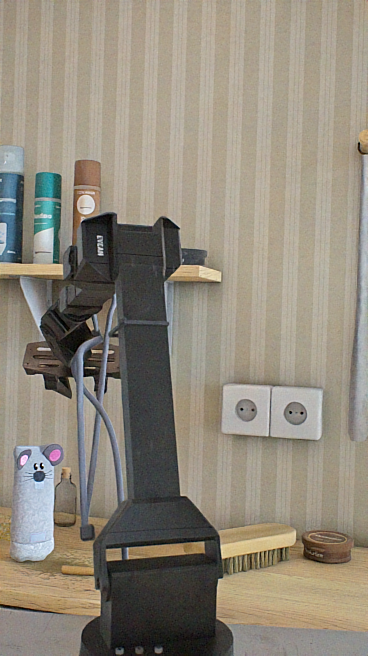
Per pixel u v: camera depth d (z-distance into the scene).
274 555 1.137
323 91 1.268
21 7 1.430
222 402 1.280
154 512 0.602
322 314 1.268
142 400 0.633
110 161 1.378
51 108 1.412
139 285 0.664
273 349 1.292
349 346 1.256
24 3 1.428
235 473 1.311
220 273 1.309
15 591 1.004
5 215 1.327
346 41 1.257
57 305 0.941
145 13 1.359
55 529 1.295
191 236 1.334
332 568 1.133
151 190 1.355
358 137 1.251
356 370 1.218
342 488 1.259
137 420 0.626
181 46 1.339
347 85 1.257
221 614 0.944
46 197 1.308
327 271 1.266
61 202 1.406
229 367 1.314
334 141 1.263
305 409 1.254
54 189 1.313
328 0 1.266
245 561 1.105
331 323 1.264
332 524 1.263
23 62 1.429
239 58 1.309
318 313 1.270
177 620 0.591
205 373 1.327
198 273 1.175
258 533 1.139
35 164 1.422
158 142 1.352
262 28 1.298
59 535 1.261
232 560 1.103
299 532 1.279
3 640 0.771
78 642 0.771
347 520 1.256
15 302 1.434
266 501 1.295
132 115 1.366
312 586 1.053
